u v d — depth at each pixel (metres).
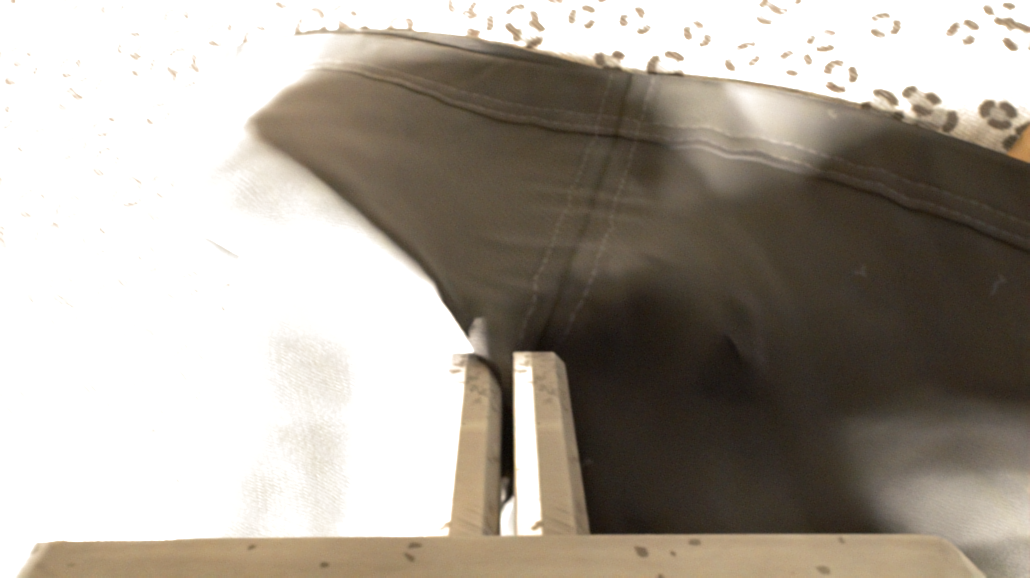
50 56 0.231
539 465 0.108
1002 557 0.158
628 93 0.200
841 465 0.159
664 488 0.144
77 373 0.195
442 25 0.218
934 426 0.164
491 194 0.177
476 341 0.137
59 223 0.211
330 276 0.144
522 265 0.156
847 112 0.192
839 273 0.176
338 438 0.163
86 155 0.217
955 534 0.158
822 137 0.190
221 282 0.199
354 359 0.162
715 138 0.193
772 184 0.186
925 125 0.191
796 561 0.076
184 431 0.186
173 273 0.201
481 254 0.157
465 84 0.205
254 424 0.160
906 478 0.160
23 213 0.213
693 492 0.145
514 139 0.194
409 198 0.161
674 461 0.148
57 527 0.182
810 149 0.189
